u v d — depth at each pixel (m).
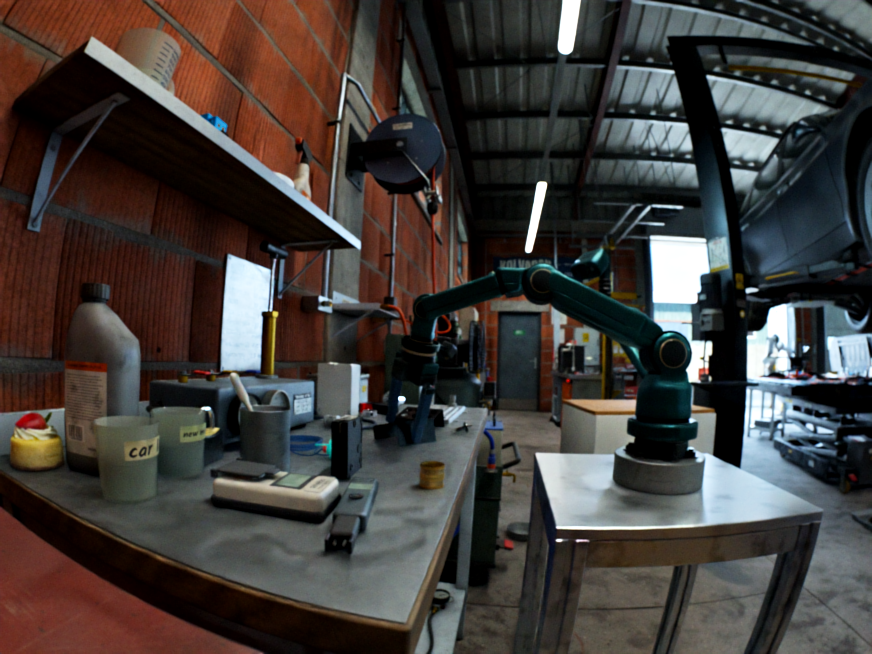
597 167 6.702
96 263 0.563
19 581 0.133
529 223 7.906
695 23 3.213
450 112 5.694
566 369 5.188
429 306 0.629
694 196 6.737
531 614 0.714
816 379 2.821
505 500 2.750
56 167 0.455
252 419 0.472
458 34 4.183
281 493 0.356
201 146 0.568
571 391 4.627
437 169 1.644
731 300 2.390
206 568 0.243
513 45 4.263
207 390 0.574
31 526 0.339
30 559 0.159
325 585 0.243
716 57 3.602
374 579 0.256
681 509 0.420
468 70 4.798
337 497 0.397
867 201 1.172
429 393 0.686
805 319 6.387
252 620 0.224
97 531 0.264
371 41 1.777
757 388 3.286
